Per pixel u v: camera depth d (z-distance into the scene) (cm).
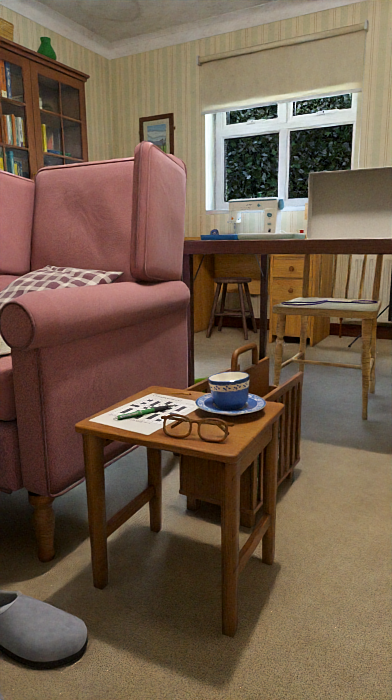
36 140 330.1
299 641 89.1
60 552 115.7
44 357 99.6
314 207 155.2
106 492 143.4
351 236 151.5
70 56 391.3
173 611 96.7
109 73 434.1
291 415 142.7
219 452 81.5
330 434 185.0
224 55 377.8
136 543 118.8
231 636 90.1
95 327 109.6
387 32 328.4
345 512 131.5
